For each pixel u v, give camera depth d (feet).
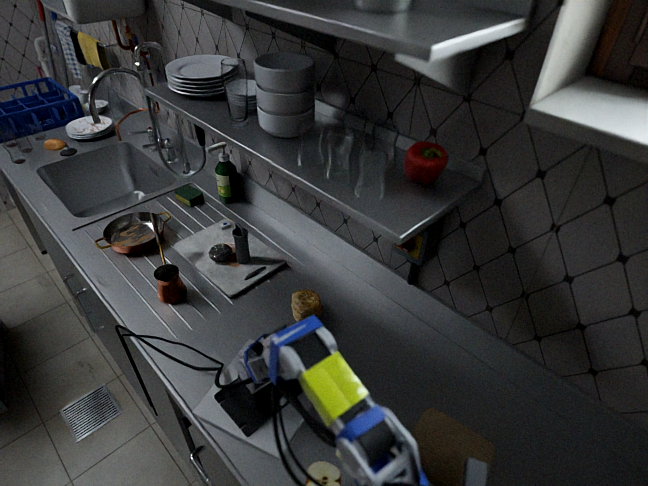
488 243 3.037
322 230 4.398
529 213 2.710
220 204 5.257
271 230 4.844
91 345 7.156
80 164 6.193
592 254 2.532
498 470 2.872
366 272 4.161
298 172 2.880
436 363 3.515
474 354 3.561
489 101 2.581
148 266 4.378
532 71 2.333
